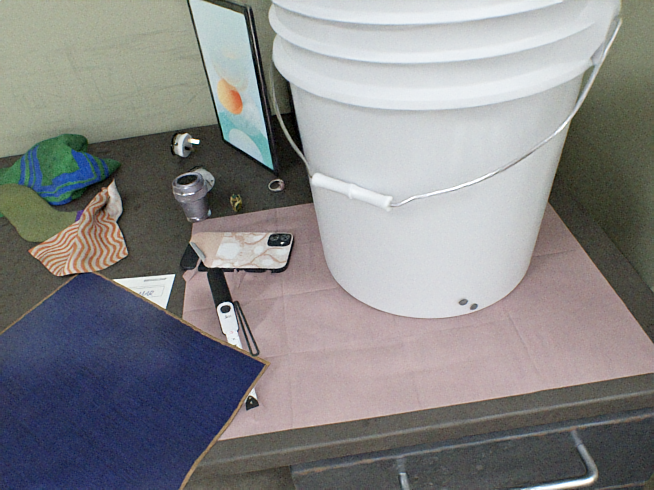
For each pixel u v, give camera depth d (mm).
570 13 373
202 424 521
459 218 479
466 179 448
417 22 351
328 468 516
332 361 561
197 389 552
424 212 476
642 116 854
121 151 952
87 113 972
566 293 594
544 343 548
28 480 496
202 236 730
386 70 389
